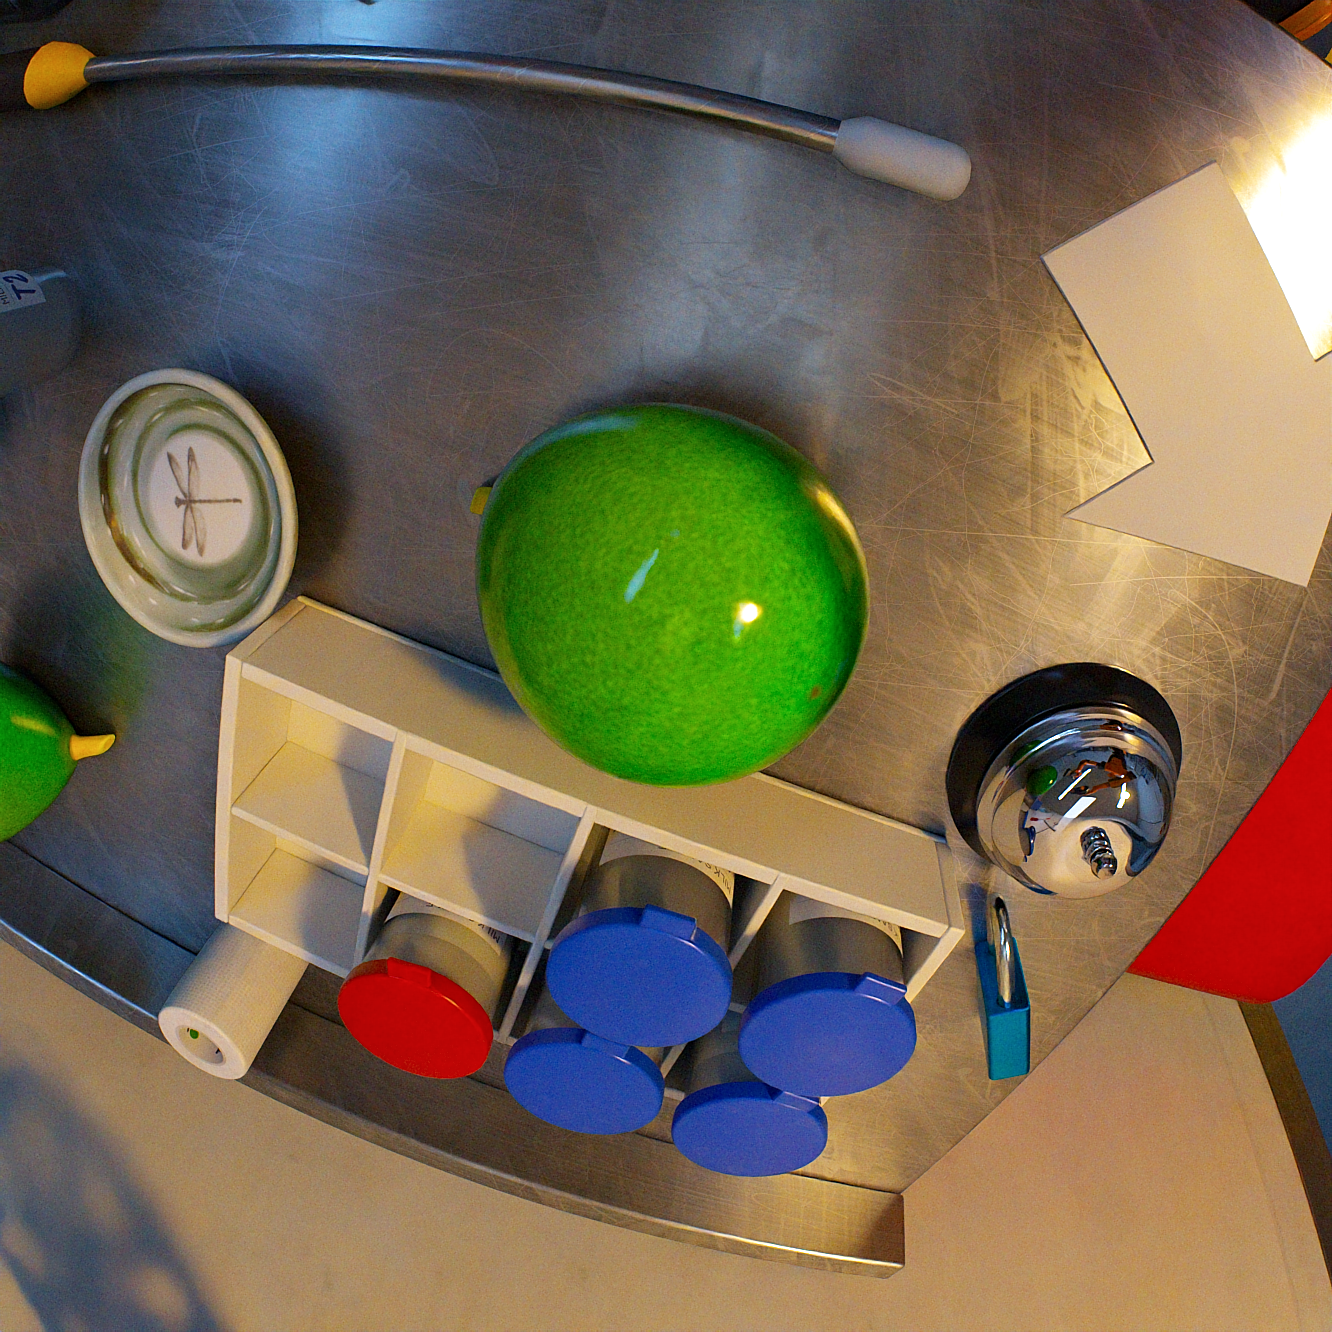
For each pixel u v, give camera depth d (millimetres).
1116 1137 575
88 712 331
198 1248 309
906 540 263
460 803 316
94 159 229
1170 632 264
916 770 295
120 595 274
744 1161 275
